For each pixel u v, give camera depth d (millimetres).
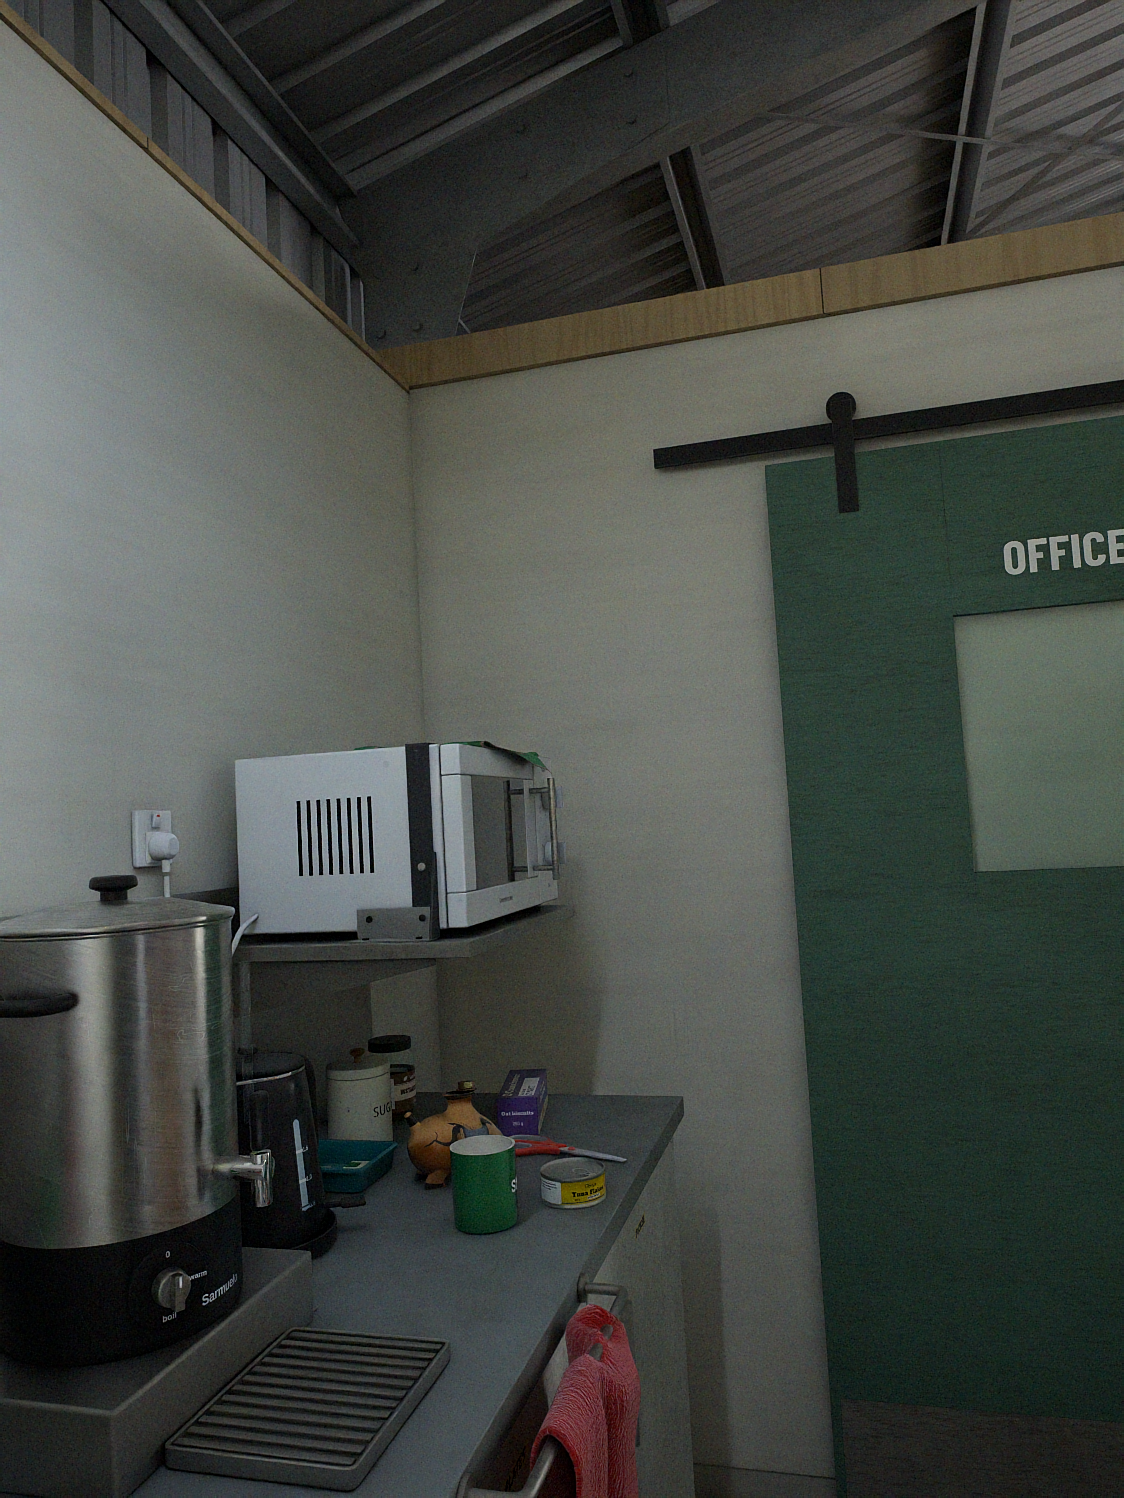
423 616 2402
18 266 1270
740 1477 2109
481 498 2380
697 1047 2184
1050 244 2064
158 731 1464
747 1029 2159
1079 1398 1916
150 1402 823
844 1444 2018
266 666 1751
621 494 2292
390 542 2276
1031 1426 1933
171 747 1490
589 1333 1027
